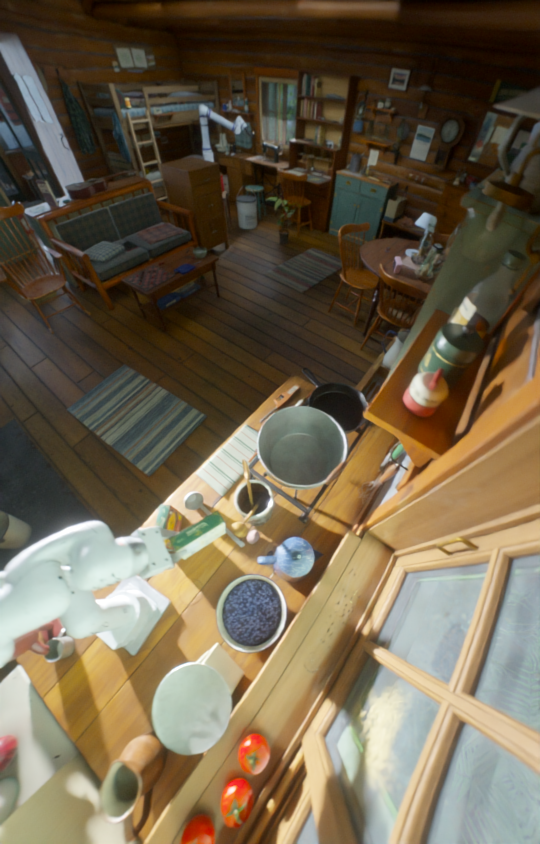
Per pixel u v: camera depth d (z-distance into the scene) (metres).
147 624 0.738
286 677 0.570
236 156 4.178
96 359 2.475
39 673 0.649
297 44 2.964
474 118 2.605
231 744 0.494
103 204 2.830
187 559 0.860
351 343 2.814
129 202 2.877
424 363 0.536
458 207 2.996
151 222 3.212
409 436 0.473
